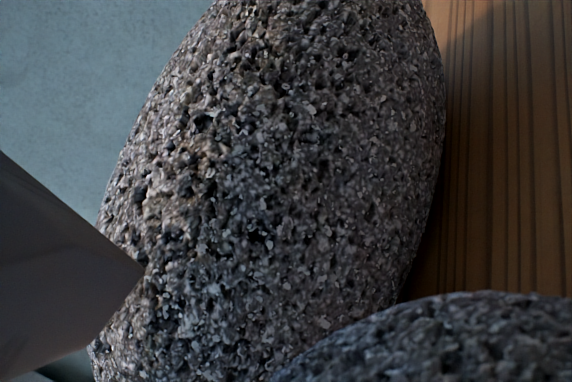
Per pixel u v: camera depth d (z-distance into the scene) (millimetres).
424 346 125
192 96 220
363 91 214
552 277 195
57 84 1159
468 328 123
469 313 128
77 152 1221
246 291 203
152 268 208
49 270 144
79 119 1188
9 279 137
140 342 209
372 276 210
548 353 114
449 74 256
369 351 132
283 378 146
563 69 221
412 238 216
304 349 206
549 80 223
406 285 230
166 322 208
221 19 228
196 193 207
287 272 204
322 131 208
